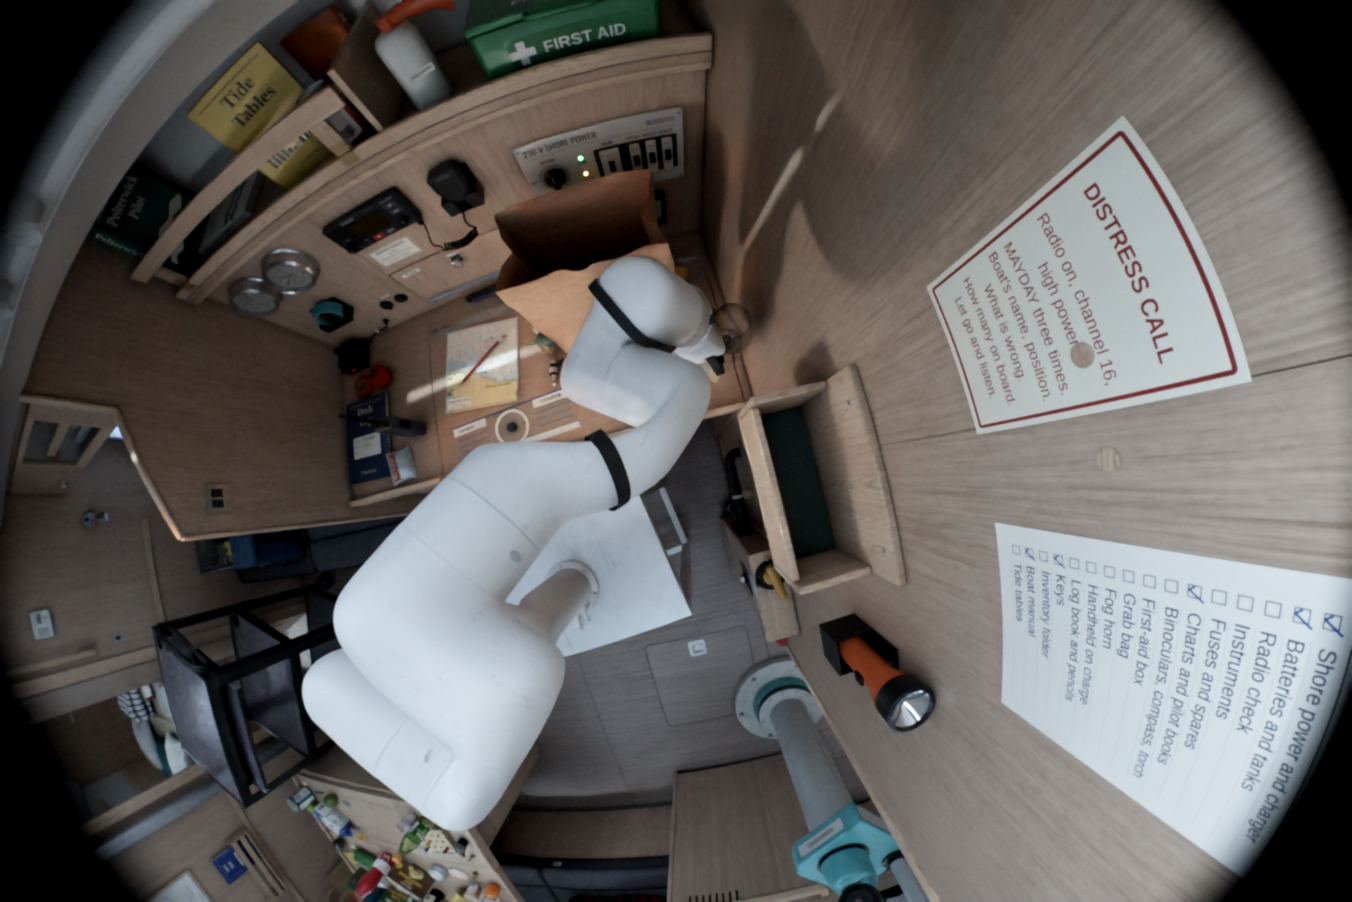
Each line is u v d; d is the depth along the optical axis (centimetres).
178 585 85.2
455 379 80.4
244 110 20.4
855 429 33.6
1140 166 5.2
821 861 61.1
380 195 43.4
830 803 76.7
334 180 35.0
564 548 74.4
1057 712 12.3
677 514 160.0
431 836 79.3
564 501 22.6
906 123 14.9
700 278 80.8
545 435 78.9
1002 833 14.3
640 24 30.3
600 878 102.3
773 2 18.8
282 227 37.0
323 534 118.5
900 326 23.6
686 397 26.8
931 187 15.7
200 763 53.0
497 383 79.9
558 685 17.1
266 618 129.2
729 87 35.3
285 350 63.0
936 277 18.3
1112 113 5.1
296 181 35.0
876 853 60.6
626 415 30.1
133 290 24.4
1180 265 5.3
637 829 130.0
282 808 84.1
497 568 18.7
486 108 35.3
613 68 34.6
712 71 37.7
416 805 14.0
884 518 31.2
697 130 51.3
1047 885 8.5
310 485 66.5
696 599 156.7
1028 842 11.6
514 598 73.9
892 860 58.5
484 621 16.5
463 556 17.3
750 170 40.4
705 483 160.6
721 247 68.4
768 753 148.6
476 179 49.4
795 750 105.9
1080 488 11.7
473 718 12.8
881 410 29.5
